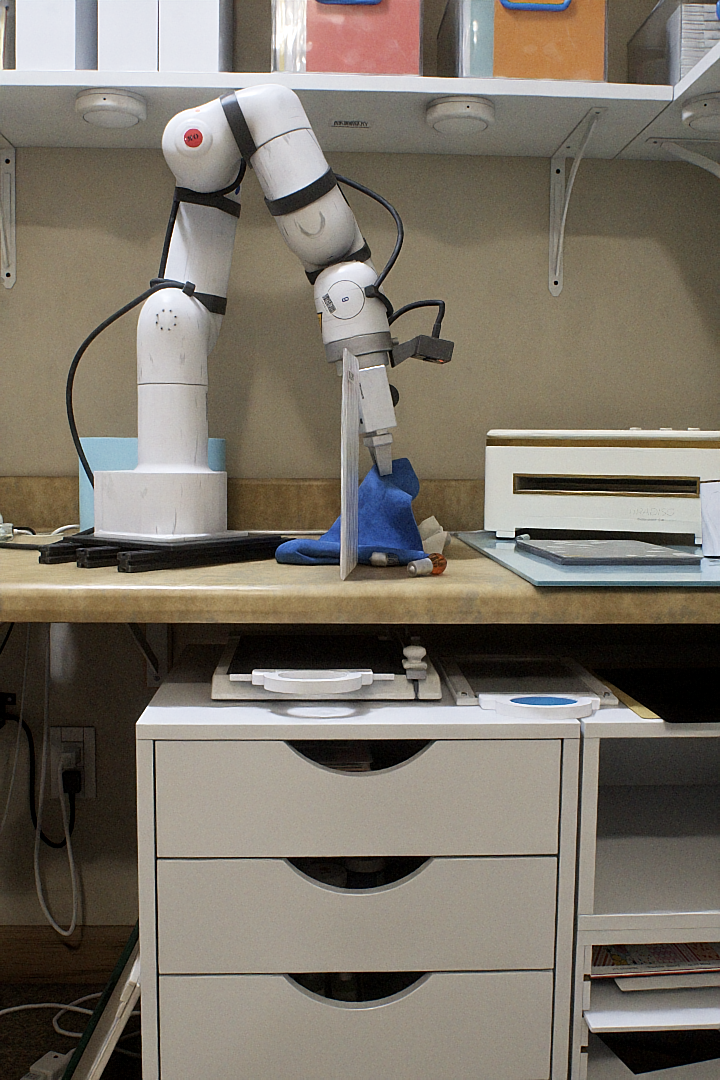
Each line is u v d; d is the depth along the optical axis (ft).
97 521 4.095
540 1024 3.321
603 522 4.723
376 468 4.087
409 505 3.959
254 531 5.281
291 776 3.213
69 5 4.318
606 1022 3.257
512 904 3.281
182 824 3.211
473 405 5.418
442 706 3.423
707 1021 3.260
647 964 3.497
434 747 3.225
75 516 5.308
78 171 5.226
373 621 3.378
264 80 4.343
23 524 5.299
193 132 3.832
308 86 4.354
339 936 3.265
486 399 5.418
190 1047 3.275
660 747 4.594
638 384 5.447
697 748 4.602
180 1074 3.282
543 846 3.269
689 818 4.180
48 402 5.320
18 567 3.755
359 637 4.087
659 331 5.427
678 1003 3.371
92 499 4.846
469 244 5.345
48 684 5.213
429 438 5.423
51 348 5.297
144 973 3.244
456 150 5.229
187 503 3.905
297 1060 3.295
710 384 5.464
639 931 3.305
